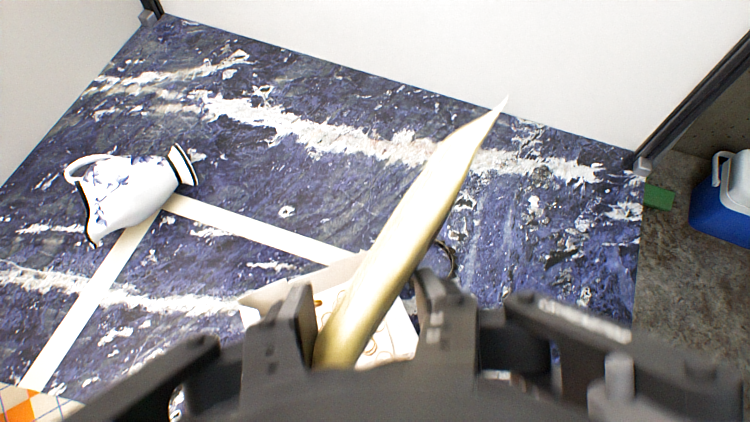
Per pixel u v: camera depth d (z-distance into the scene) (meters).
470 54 0.607
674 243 1.584
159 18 0.739
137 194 0.521
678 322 1.456
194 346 0.121
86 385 0.488
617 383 0.087
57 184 0.597
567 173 0.633
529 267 0.567
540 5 0.515
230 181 0.608
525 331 0.121
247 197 0.598
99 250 0.557
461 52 0.609
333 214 0.591
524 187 0.620
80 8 0.619
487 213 0.600
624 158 0.648
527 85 0.618
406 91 0.690
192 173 0.563
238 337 0.516
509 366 0.124
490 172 0.629
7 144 0.581
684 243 1.585
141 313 0.524
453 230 0.587
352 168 0.624
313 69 0.704
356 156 0.633
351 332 0.147
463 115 0.673
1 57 0.539
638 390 0.087
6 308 0.521
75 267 0.546
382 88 0.691
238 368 0.123
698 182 1.703
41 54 0.586
